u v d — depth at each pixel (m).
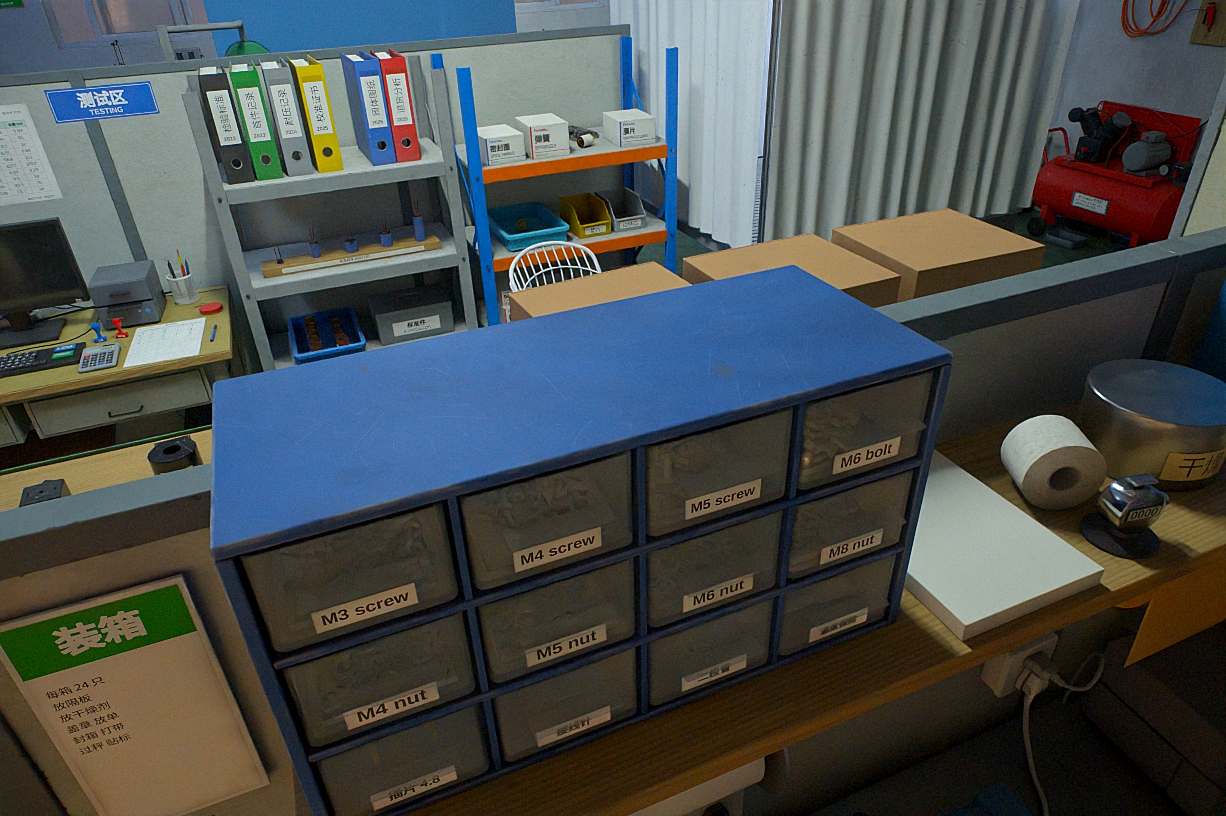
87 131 2.554
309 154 2.499
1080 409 0.772
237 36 3.415
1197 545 0.659
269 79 2.359
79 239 2.686
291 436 0.423
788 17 2.412
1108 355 0.880
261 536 0.353
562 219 3.106
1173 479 0.711
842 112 2.656
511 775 0.500
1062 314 0.813
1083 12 4.998
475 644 0.438
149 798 0.632
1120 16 4.794
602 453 0.407
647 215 3.205
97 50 7.001
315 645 0.397
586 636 0.467
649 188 3.480
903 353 0.479
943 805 1.076
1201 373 0.757
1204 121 4.500
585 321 0.534
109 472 0.806
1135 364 0.776
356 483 0.384
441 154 2.697
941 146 2.908
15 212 2.580
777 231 2.790
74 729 0.575
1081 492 0.692
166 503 0.528
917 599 0.617
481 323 3.146
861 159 2.789
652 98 3.224
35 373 2.342
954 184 2.999
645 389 0.453
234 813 0.688
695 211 3.120
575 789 0.491
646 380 0.462
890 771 1.158
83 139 2.559
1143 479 0.640
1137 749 1.102
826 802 1.124
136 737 0.600
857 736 1.068
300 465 0.399
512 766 0.500
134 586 0.545
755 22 2.487
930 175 2.965
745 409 0.432
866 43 2.556
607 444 0.407
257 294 2.586
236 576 0.357
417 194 3.059
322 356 2.790
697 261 0.953
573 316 0.542
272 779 0.686
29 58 6.844
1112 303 0.838
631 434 0.413
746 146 2.690
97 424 2.409
